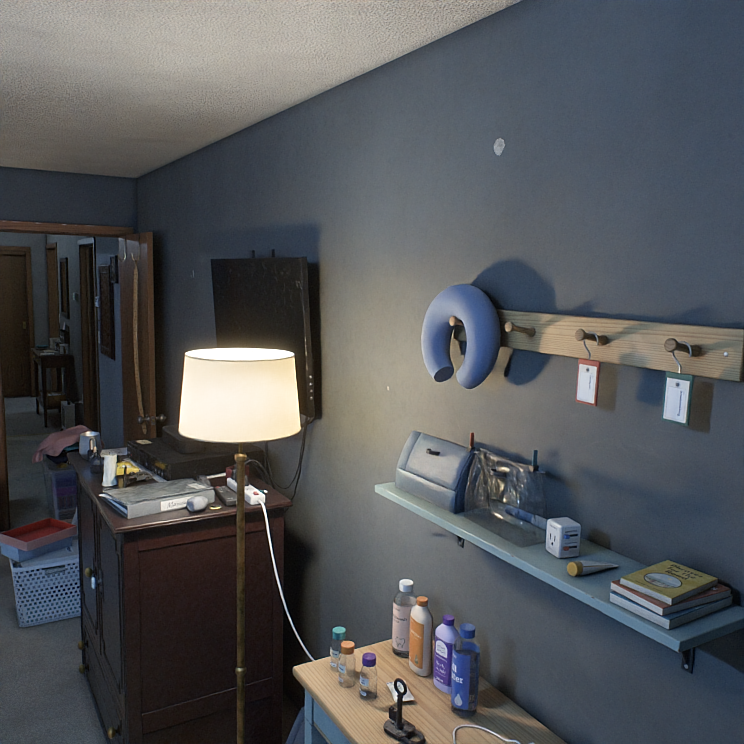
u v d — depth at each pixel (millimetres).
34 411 8912
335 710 1705
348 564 2520
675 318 1332
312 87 2449
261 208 3052
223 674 2459
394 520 2237
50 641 3440
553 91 1568
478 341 1677
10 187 4615
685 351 1259
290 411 1943
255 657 2515
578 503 1565
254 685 2521
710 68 1247
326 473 2636
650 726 1428
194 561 2350
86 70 2307
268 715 2573
